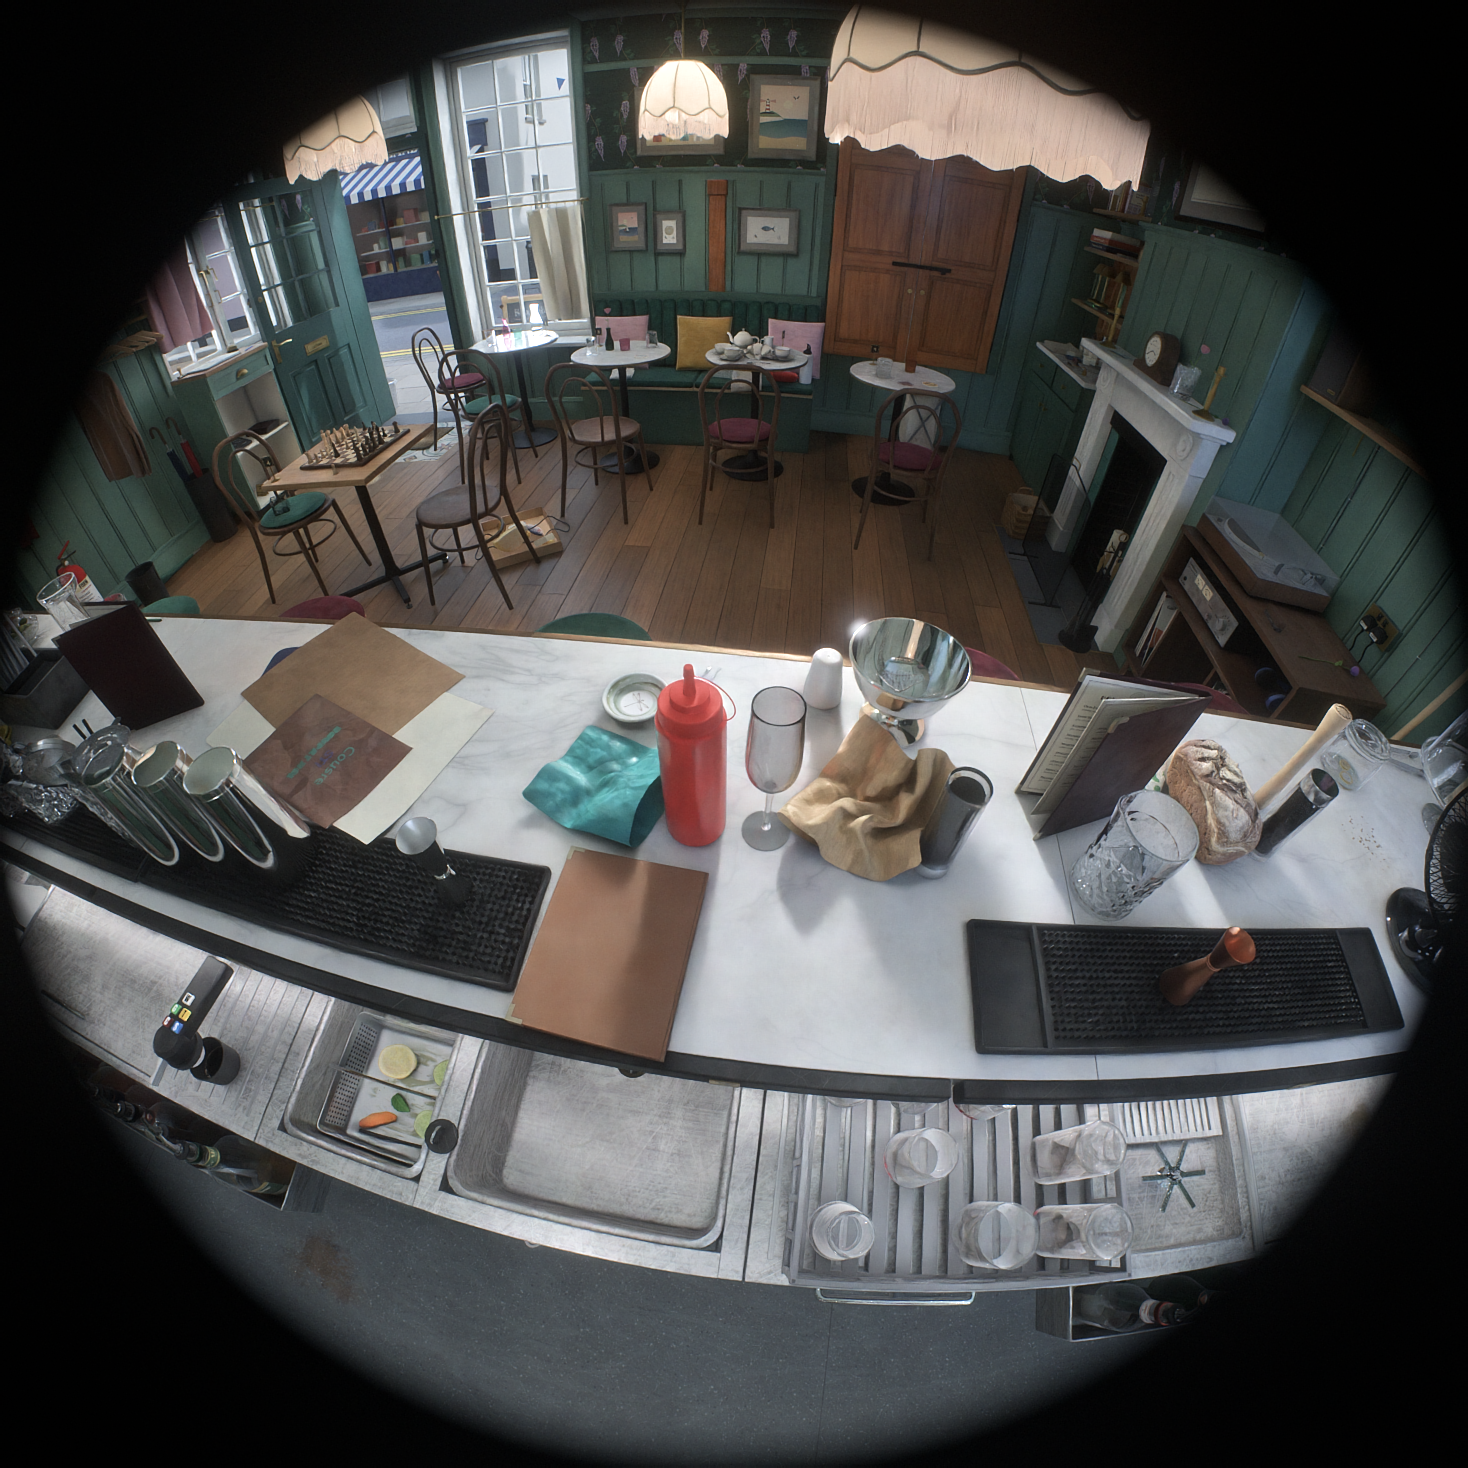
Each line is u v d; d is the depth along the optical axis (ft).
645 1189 2.657
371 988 1.887
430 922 2.058
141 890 2.031
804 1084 1.752
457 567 9.726
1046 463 10.942
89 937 2.559
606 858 2.240
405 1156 2.524
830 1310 3.511
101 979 2.411
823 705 2.799
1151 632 7.383
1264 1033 1.739
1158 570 7.399
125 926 2.643
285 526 8.073
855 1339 3.356
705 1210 2.597
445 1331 3.241
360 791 2.438
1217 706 4.287
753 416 11.355
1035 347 11.581
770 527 10.579
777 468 12.182
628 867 2.217
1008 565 10.082
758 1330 3.418
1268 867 2.230
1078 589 9.708
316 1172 2.601
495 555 9.937
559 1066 3.064
